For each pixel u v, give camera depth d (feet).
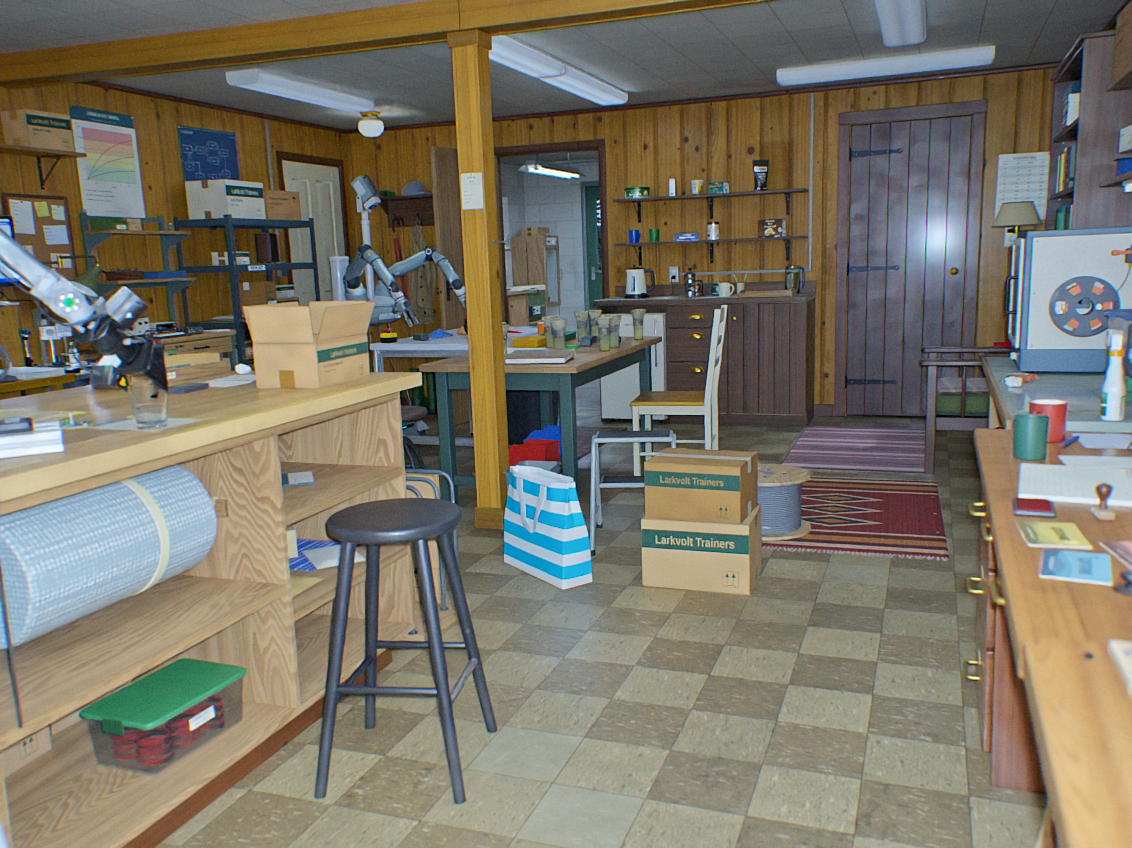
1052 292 11.014
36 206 17.517
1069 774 2.779
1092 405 9.011
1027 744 7.248
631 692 9.119
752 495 11.966
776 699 8.883
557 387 14.795
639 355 18.270
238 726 7.928
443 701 7.348
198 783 7.114
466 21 13.387
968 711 8.560
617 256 24.492
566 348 16.933
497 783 7.644
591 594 11.762
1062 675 3.397
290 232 24.333
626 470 18.371
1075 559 4.884
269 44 14.493
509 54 16.116
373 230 26.734
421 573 7.325
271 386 8.836
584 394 28.509
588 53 17.455
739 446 20.217
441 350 18.067
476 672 8.271
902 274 22.283
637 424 16.964
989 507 5.943
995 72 20.861
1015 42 18.228
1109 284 10.590
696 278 23.904
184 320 20.992
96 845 6.404
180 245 20.609
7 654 6.780
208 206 20.485
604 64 18.519
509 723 8.606
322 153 25.505
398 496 9.757
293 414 7.745
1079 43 12.521
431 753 8.143
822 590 11.629
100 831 6.558
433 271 26.228
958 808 7.123
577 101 22.852
